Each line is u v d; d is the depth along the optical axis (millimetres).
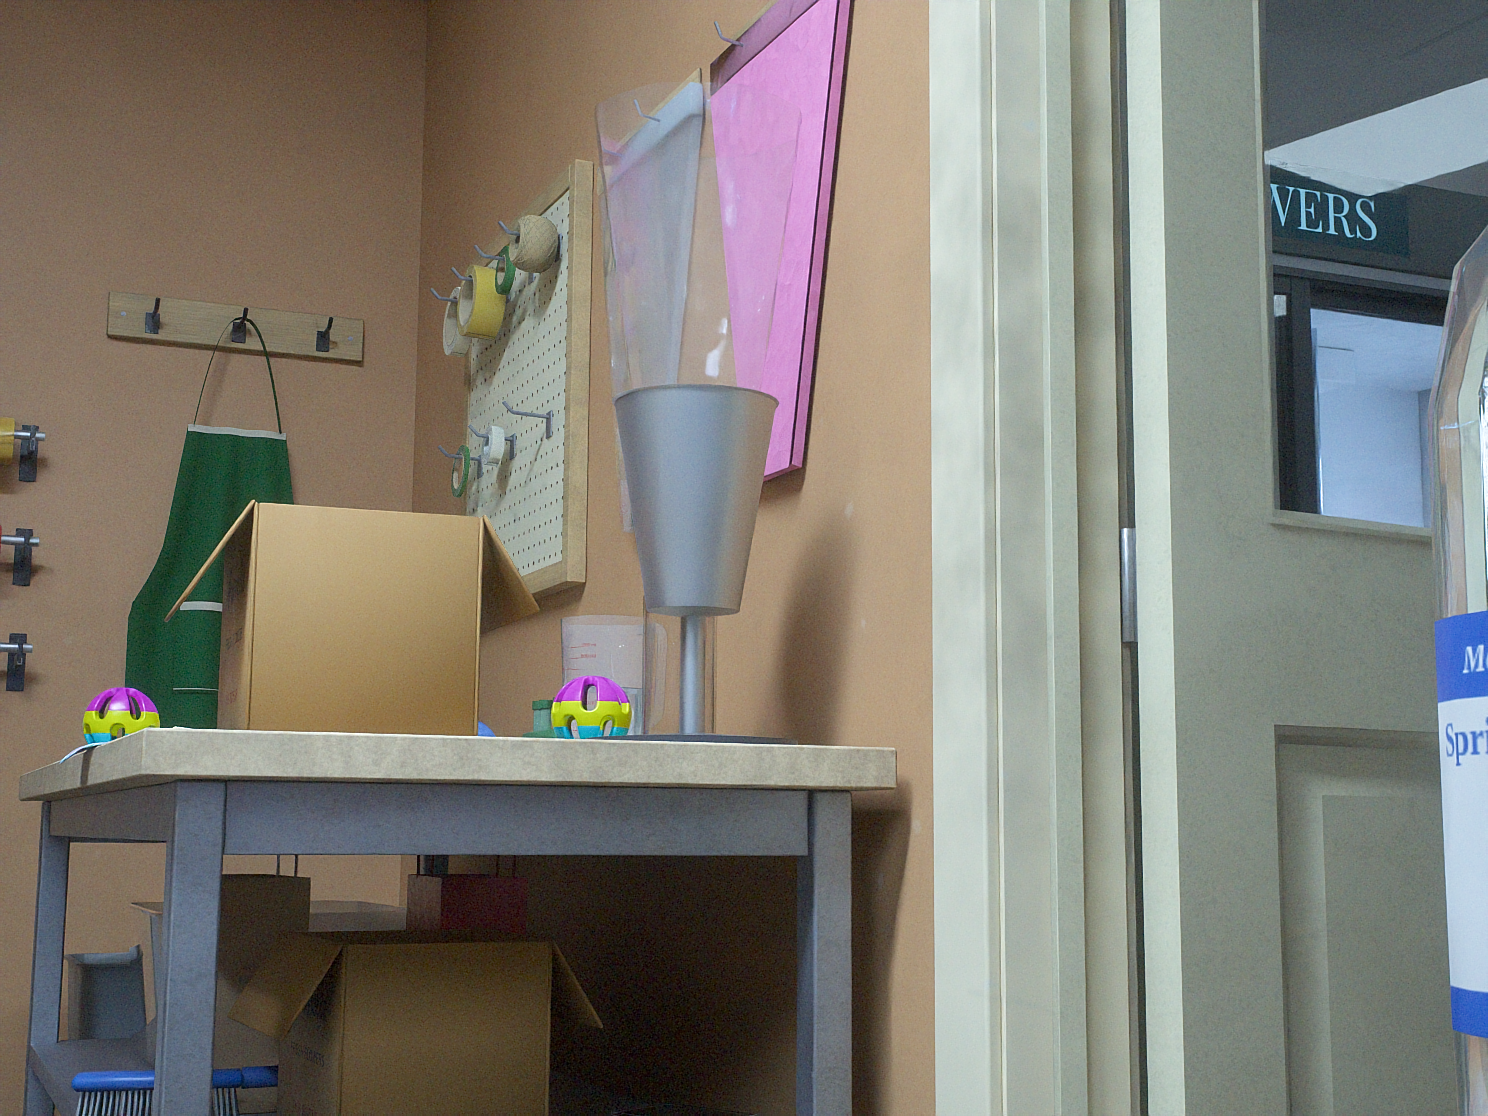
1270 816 1690
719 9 2344
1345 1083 1703
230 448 3442
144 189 3493
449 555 1721
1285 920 1699
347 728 1671
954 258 1737
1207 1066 1620
